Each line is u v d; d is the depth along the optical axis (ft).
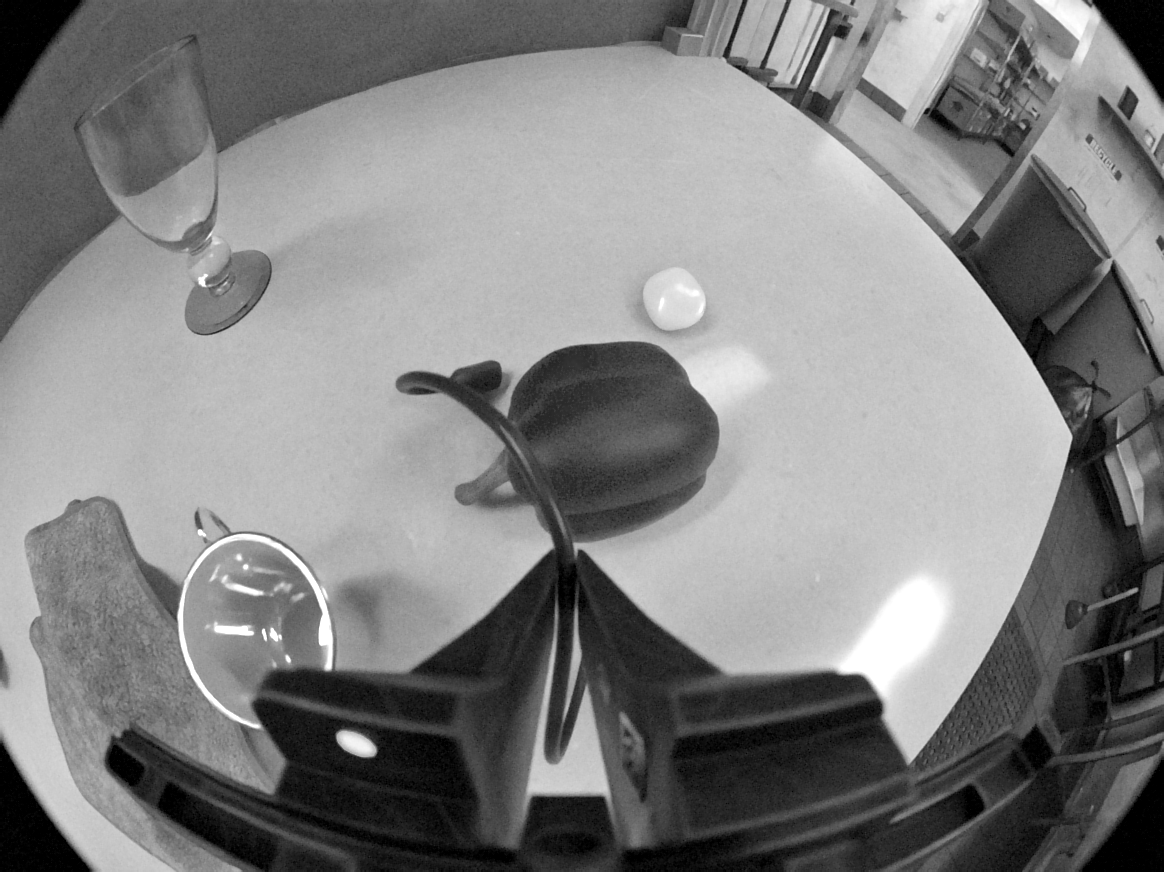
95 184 0.686
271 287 0.807
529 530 0.690
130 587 0.453
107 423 0.620
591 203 1.010
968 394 0.968
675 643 0.250
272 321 0.775
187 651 0.337
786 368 0.886
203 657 0.357
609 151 1.120
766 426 0.822
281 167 0.978
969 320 1.111
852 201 1.238
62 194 0.577
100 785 0.266
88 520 0.492
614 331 0.860
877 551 0.749
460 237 0.914
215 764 0.399
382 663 0.575
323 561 0.620
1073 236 3.103
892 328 1.003
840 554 0.738
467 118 1.128
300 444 0.688
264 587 0.511
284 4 0.731
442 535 0.668
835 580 0.716
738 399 0.837
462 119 1.124
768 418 0.830
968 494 0.836
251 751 0.417
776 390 0.860
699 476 0.618
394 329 0.801
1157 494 3.223
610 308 0.882
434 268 0.871
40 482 0.509
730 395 0.838
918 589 0.726
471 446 0.732
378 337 0.790
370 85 1.189
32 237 0.556
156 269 0.793
